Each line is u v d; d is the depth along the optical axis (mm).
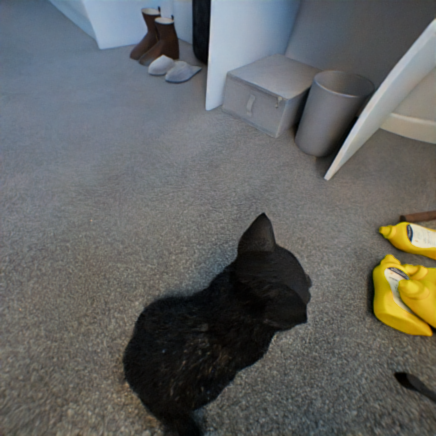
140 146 892
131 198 735
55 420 424
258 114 989
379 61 1047
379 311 535
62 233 640
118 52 1431
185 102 1120
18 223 647
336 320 558
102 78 1211
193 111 1076
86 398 436
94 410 428
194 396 330
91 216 682
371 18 1023
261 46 1085
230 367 319
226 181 817
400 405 480
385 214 785
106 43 1431
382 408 472
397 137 1091
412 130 1074
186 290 574
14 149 825
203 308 326
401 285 501
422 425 474
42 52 1275
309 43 1165
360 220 759
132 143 899
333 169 826
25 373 456
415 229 682
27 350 475
